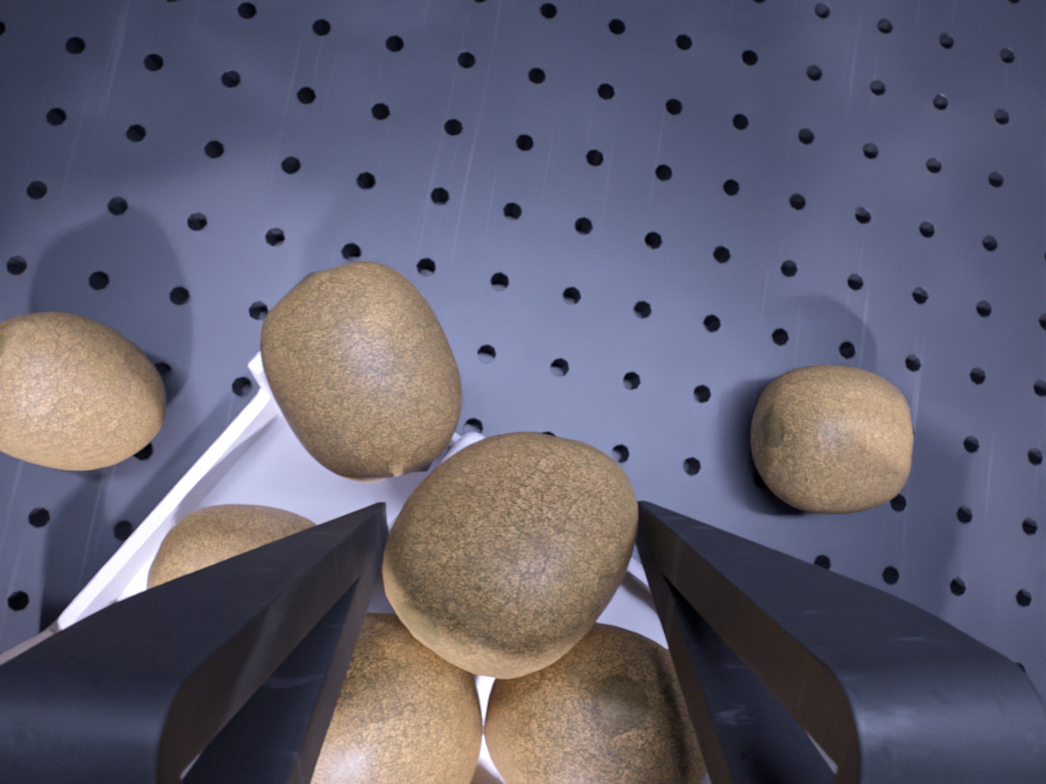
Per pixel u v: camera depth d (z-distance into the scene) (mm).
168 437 223
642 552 141
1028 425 256
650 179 250
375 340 139
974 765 67
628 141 250
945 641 77
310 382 140
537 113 247
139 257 227
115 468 220
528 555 116
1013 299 260
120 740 65
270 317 148
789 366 248
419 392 143
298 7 242
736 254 250
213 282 229
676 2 258
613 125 250
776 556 106
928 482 249
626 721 130
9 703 67
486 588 115
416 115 243
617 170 249
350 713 127
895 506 253
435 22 247
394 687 131
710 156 253
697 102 255
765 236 252
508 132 246
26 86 229
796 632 80
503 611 115
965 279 259
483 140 244
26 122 228
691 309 246
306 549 110
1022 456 254
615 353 242
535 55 250
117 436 193
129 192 229
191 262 229
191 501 208
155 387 201
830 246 255
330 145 238
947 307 257
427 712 132
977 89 268
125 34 234
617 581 127
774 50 260
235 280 230
